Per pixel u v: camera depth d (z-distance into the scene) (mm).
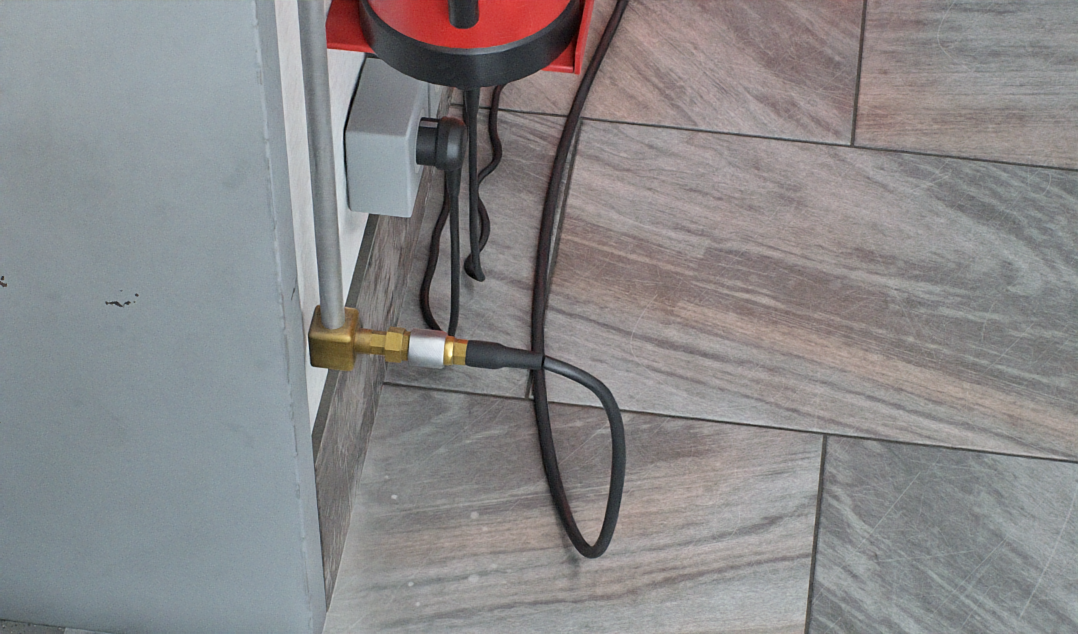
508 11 1770
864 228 2389
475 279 2314
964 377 2272
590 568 2135
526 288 2338
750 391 2260
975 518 2170
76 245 1762
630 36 2558
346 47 1839
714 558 2142
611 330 2306
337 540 2108
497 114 2480
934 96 2504
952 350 2292
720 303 2327
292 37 1751
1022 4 2592
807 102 2497
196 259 1755
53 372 1862
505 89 2508
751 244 2375
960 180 2430
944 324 2312
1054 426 2236
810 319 2315
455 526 2163
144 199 1720
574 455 2213
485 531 2160
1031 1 2595
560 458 2211
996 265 2359
